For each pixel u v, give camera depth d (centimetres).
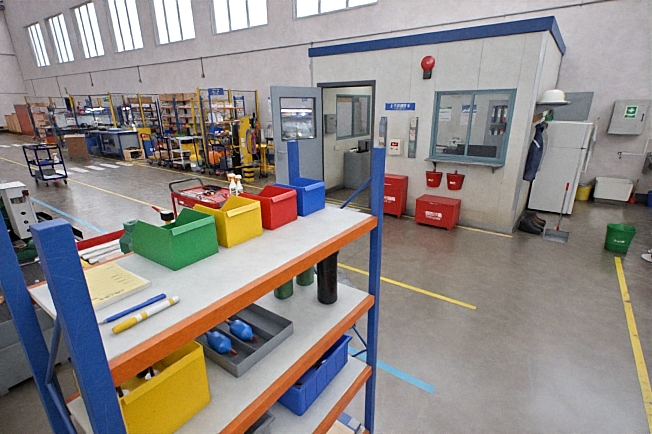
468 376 228.2
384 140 540.7
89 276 89.2
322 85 585.1
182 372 87.6
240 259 100.9
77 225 521.4
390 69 508.2
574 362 240.2
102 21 1530.2
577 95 584.6
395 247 430.5
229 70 1136.2
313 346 119.5
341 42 867.4
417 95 494.8
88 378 56.9
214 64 1171.9
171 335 68.8
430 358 244.2
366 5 802.2
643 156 590.8
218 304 78.8
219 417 92.9
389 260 395.3
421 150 513.1
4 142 1669.5
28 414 205.2
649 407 205.7
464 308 302.6
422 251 418.2
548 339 263.1
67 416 90.5
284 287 145.8
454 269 372.8
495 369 234.1
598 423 195.5
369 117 774.7
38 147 772.4
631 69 571.3
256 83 1079.6
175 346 70.1
